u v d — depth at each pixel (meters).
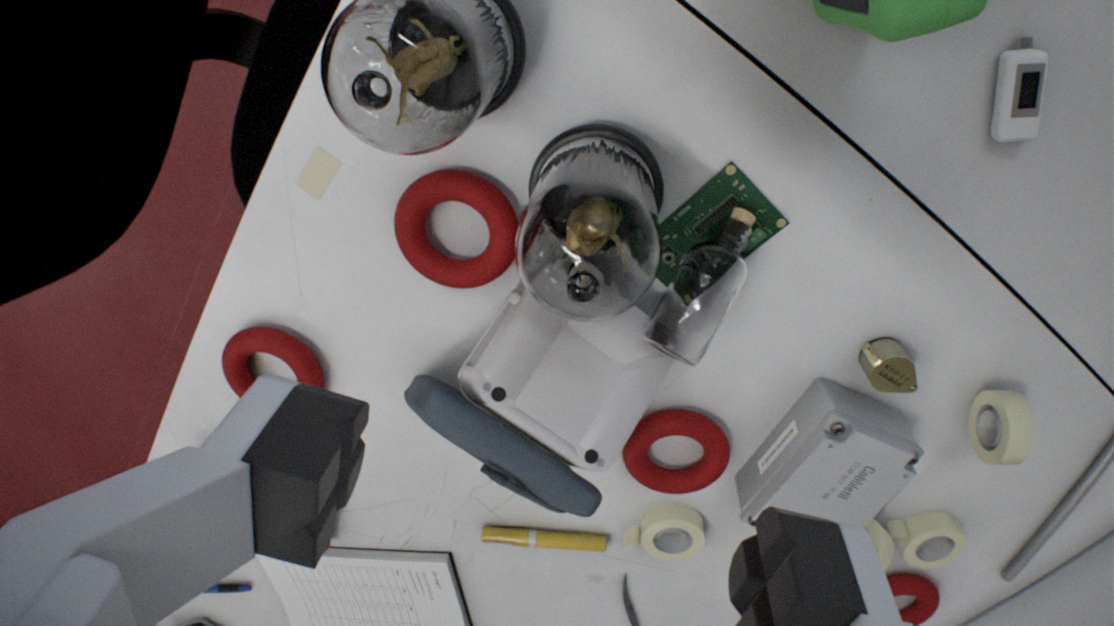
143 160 0.613
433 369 0.483
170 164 1.395
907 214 0.382
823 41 0.337
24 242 0.505
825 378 0.451
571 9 0.342
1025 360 0.427
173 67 0.572
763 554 0.084
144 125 0.579
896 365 0.411
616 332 0.390
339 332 0.473
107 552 0.056
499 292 0.441
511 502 0.551
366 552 0.604
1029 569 0.540
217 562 0.071
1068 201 0.365
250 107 0.734
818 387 0.441
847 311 0.421
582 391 0.380
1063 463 0.472
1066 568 0.529
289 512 0.072
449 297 0.447
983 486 0.491
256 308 0.470
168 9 0.513
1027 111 0.329
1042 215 0.372
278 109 0.732
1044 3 0.310
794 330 0.433
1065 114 0.339
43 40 0.401
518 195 0.402
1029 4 0.312
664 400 0.476
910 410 0.459
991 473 0.483
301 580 0.632
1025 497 0.494
